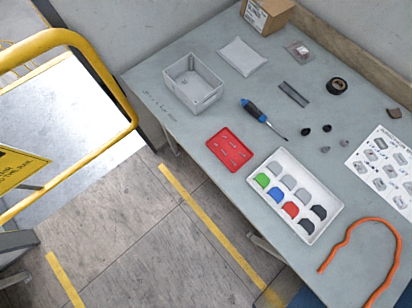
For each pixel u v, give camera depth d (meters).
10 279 1.050
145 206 1.309
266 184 0.510
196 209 1.312
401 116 0.593
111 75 0.578
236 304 1.148
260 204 0.503
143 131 1.048
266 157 0.544
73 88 1.586
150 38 0.613
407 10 0.486
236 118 0.581
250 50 0.660
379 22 0.541
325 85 0.629
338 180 0.529
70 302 1.126
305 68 0.649
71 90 1.579
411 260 0.471
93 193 1.325
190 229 1.271
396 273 0.461
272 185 0.516
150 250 1.225
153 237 1.249
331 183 0.526
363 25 0.573
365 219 0.490
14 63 0.380
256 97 0.606
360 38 0.599
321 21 0.638
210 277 1.188
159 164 1.404
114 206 1.302
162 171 1.388
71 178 1.353
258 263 1.221
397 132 0.583
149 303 1.136
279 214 0.482
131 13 0.510
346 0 0.565
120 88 0.673
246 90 0.614
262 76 0.633
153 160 1.413
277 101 0.604
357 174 0.536
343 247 0.476
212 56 0.653
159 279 1.176
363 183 0.529
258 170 0.528
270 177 0.523
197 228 1.275
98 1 0.437
